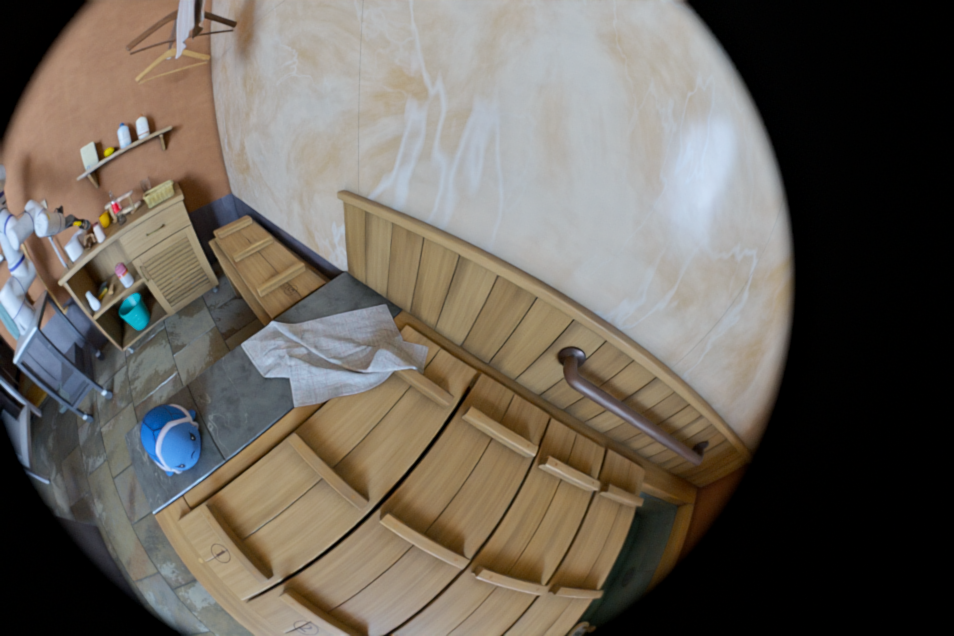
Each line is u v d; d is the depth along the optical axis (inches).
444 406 19.24
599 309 12.52
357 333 25.81
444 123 14.05
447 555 8.41
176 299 43.75
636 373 10.81
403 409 19.25
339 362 22.61
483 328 21.22
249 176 42.67
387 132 17.46
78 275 21.20
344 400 19.57
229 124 38.10
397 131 16.82
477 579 6.55
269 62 20.44
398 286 26.79
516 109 10.38
